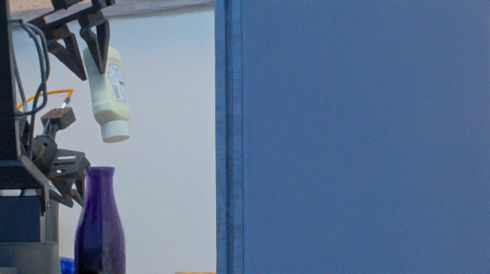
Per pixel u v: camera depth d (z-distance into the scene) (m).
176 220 2.365
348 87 1.237
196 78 2.347
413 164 1.427
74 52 1.665
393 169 1.361
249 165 1.022
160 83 2.389
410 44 1.425
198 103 2.344
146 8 2.373
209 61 2.333
